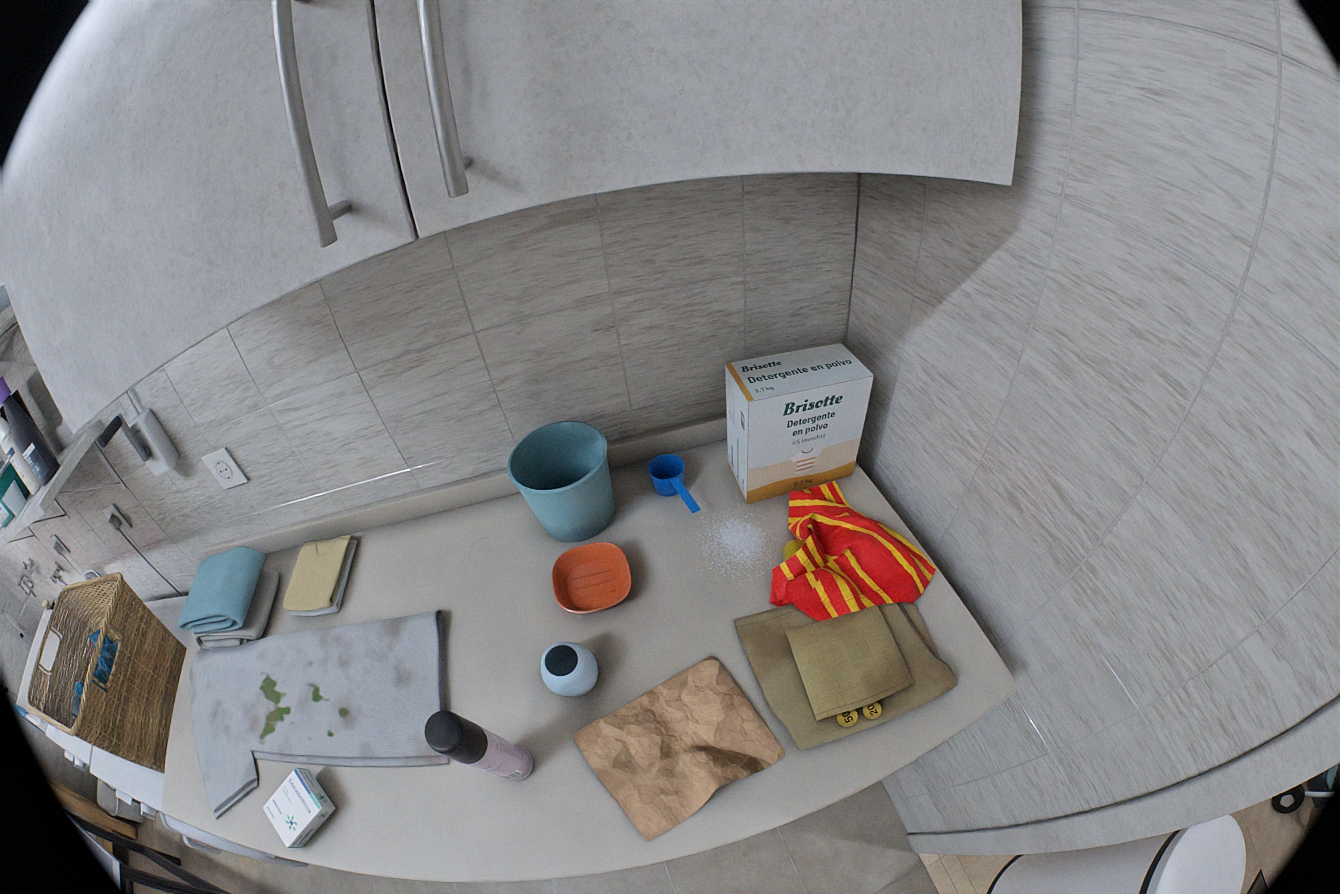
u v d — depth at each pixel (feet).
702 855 2.720
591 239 1.783
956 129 0.788
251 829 0.685
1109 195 0.784
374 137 0.502
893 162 0.813
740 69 0.625
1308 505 0.301
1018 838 1.264
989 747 1.684
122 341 0.396
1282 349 0.367
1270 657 0.337
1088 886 0.931
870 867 2.407
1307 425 0.309
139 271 0.362
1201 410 0.661
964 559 1.882
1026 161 1.028
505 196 0.655
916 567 1.784
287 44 0.273
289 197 0.487
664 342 2.209
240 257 0.494
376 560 2.041
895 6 0.574
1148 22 0.358
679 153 0.702
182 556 1.764
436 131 0.466
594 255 1.832
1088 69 0.634
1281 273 0.322
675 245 1.917
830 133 0.743
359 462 2.005
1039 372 1.276
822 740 1.282
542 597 1.896
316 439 1.826
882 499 2.206
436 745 0.891
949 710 1.317
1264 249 0.353
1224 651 0.519
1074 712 1.141
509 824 1.082
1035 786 1.284
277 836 0.727
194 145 0.319
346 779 1.081
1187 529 0.726
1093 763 0.969
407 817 1.023
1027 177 1.053
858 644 1.517
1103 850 1.140
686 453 2.591
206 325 0.518
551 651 1.580
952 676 1.367
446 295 1.704
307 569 1.862
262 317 1.367
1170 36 0.324
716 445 2.626
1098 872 0.967
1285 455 0.384
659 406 2.438
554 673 1.580
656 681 1.576
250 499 1.828
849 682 1.400
